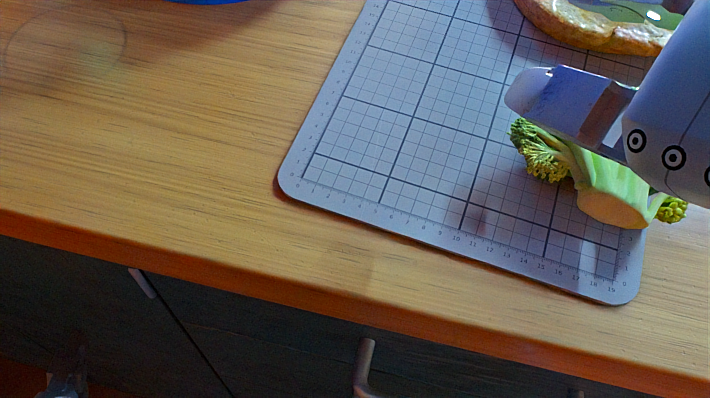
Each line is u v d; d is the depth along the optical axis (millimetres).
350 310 342
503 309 322
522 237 340
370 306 328
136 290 490
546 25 410
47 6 434
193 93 394
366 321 351
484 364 432
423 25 426
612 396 423
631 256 335
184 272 357
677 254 341
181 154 369
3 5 434
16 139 372
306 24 429
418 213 347
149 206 350
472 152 370
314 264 333
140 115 384
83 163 364
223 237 341
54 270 500
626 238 341
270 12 435
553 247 337
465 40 419
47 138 373
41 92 392
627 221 312
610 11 252
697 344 314
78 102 389
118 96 392
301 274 330
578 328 317
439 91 395
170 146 372
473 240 339
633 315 322
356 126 378
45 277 528
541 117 247
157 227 343
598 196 310
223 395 851
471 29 425
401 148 370
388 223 343
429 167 363
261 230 343
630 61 413
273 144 375
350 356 502
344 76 400
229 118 384
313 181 357
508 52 414
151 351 701
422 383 520
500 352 341
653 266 337
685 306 325
